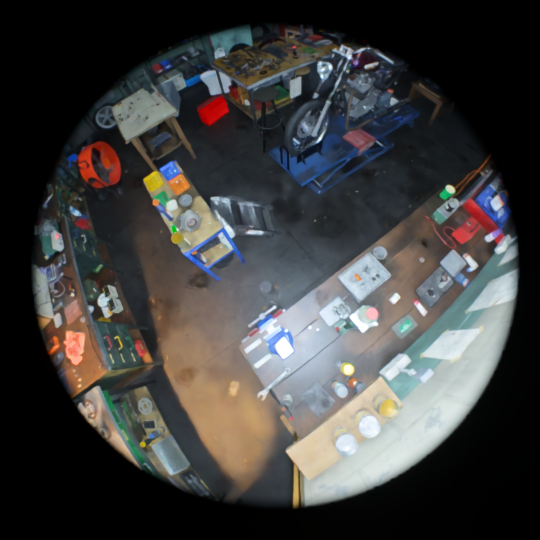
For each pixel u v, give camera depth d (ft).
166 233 9.045
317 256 8.145
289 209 8.934
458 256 4.683
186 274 8.334
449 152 9.412
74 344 4.811
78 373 4.587
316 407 3.964
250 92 8.874
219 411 6.633
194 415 6.631
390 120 7.977
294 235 8.517
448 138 9.743
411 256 4.832
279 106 10.401
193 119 11.528
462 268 4.625
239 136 10.655
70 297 5.345
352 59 4.855
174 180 6.349
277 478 5.802
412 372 3.132
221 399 6.757
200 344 7.408
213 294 7.977
